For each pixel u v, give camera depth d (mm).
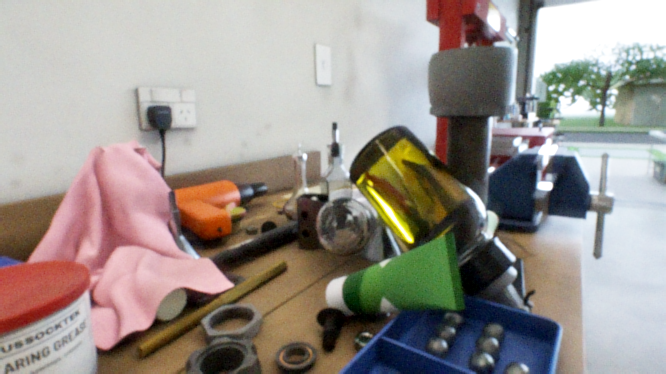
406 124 1677
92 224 412
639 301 2025
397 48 1523
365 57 1307
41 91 527
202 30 741
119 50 612
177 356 306
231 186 714
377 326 343
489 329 301
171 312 359
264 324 350
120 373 286
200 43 740
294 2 965
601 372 1489
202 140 766
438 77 375
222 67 791
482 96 356
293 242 573
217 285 415
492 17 1391
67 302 246
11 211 493
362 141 1344
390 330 296
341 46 1171
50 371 240
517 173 604
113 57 605
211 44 763
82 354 264
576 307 367
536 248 525
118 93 617
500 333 298
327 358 300
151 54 658
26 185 522
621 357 1575
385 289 308
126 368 292
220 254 463
